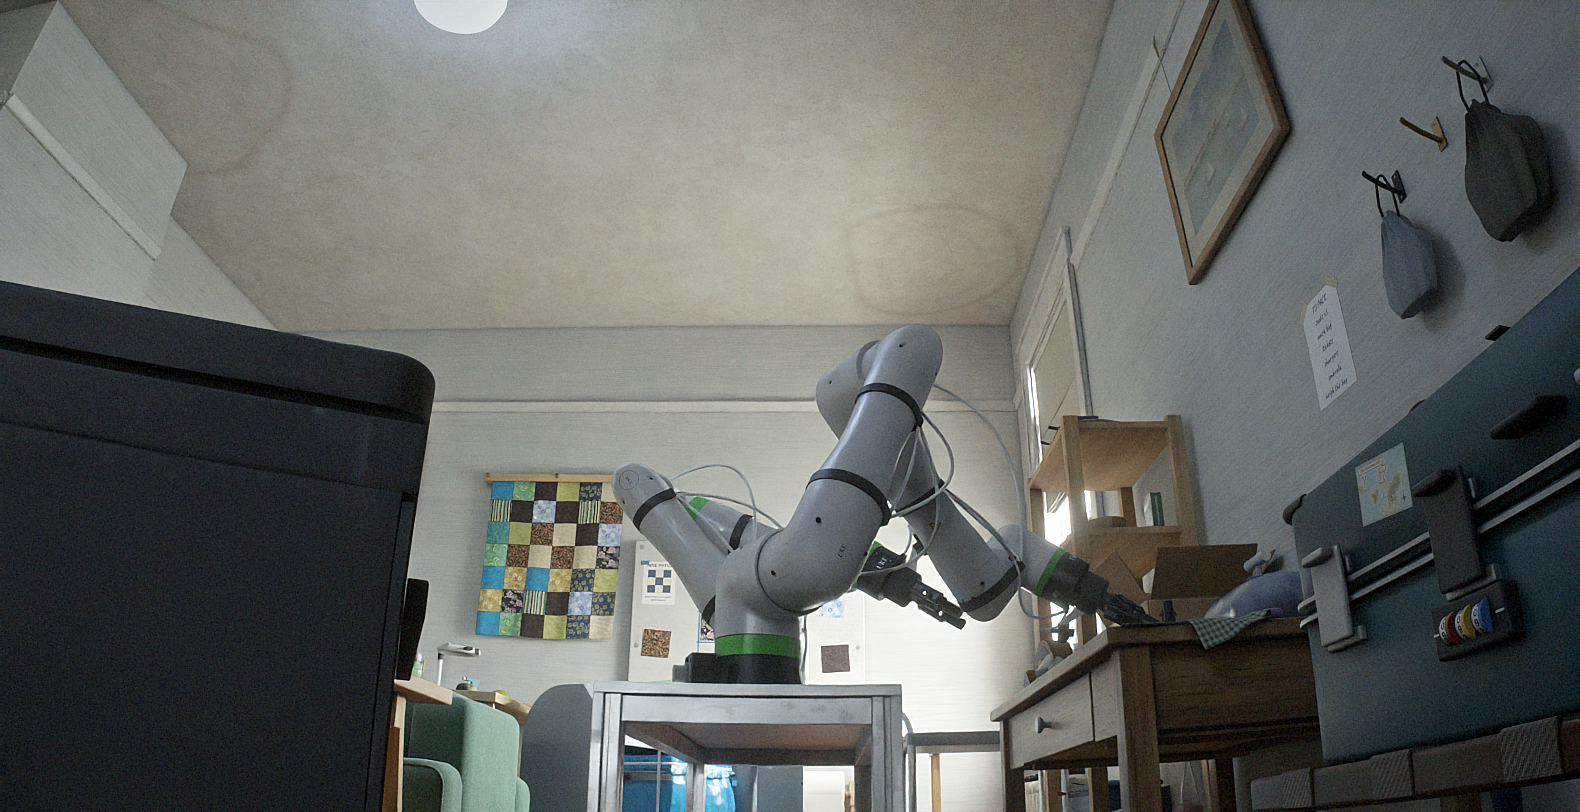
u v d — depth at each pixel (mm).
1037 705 1774
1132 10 2825
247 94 3343
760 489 4675
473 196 4001
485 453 4772
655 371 4943
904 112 3545
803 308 4880
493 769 2293
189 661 215
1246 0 2005
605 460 4748
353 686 229
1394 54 1434
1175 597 1874
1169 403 2629
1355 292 1617
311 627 231
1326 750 702
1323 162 1714
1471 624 508
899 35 3185
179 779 203
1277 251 1936
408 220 4148
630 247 4377
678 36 3191
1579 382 410
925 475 1747
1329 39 1651
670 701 1284
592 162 3812
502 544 4539
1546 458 463
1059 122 3571
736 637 1464
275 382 250
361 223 4158
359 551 243
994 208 4089
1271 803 739
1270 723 1394
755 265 4518
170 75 3208
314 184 3880
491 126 3593
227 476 235
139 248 3404
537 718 3076
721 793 2963
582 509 4609
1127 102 2933
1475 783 472
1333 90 1654
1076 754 1758
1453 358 1319
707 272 4574
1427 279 1317
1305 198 1797
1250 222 2067
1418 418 596
